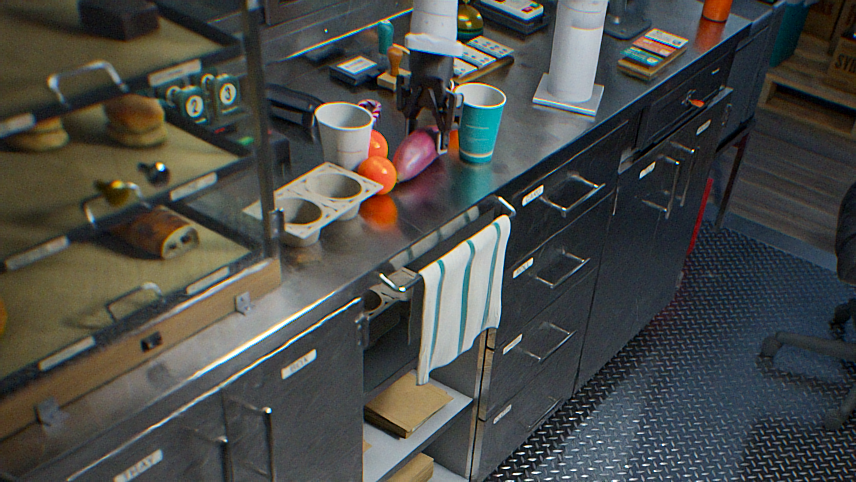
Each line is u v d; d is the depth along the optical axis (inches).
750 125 131.07
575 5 75.60
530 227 77.53
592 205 86.58
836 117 175.18
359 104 74.71
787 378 120.06
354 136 64.39
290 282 58.81
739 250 139.65
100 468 49.26
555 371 98.12
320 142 70.77
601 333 104.84
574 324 96.40
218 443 53.82
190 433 53.70
